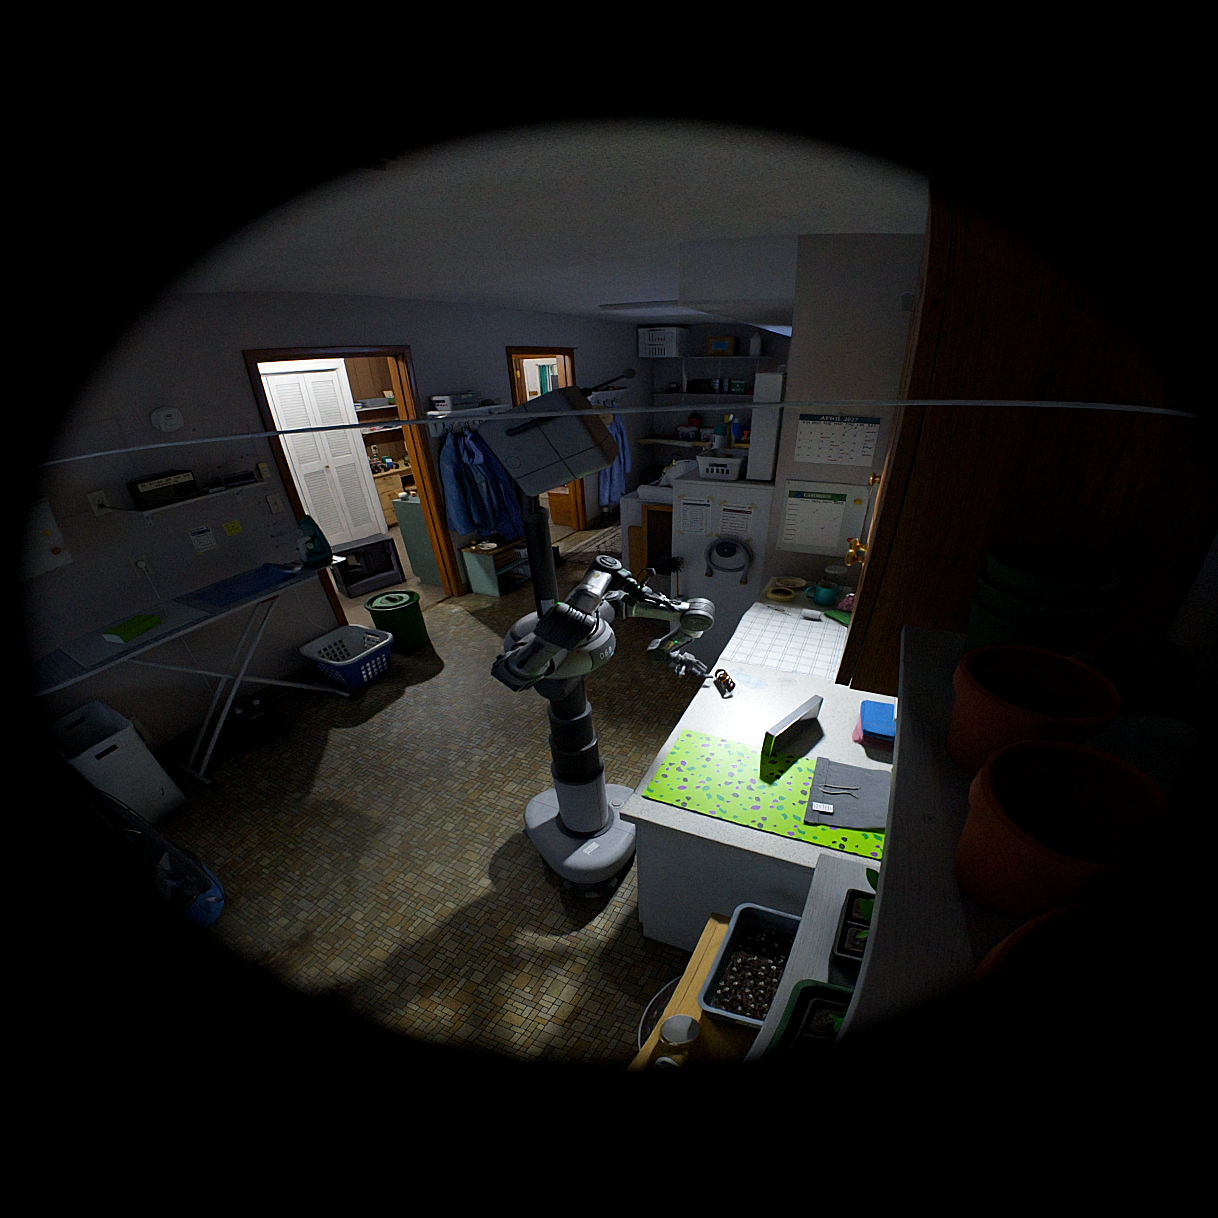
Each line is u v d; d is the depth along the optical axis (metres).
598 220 1.408
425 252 1.697
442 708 2.606
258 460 2.319
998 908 0.234
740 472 2.262
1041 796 0.265
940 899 0.251
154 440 1.880
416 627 3.100
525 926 1.520
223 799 1.980
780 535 2.191
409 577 4.246
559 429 0.867
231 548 2.310
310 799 2.011
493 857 1.775
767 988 0.737
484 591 3.884
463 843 1.831
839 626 1.828
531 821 1.669
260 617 2.523
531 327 3.827
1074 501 0.456
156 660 2.089
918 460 0.497
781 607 1.978
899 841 0.291
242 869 1.659
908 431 0.488
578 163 0.929
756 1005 0.709
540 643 0.909
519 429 0.844
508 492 3.608
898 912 0.246
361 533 5.175
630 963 1.401
